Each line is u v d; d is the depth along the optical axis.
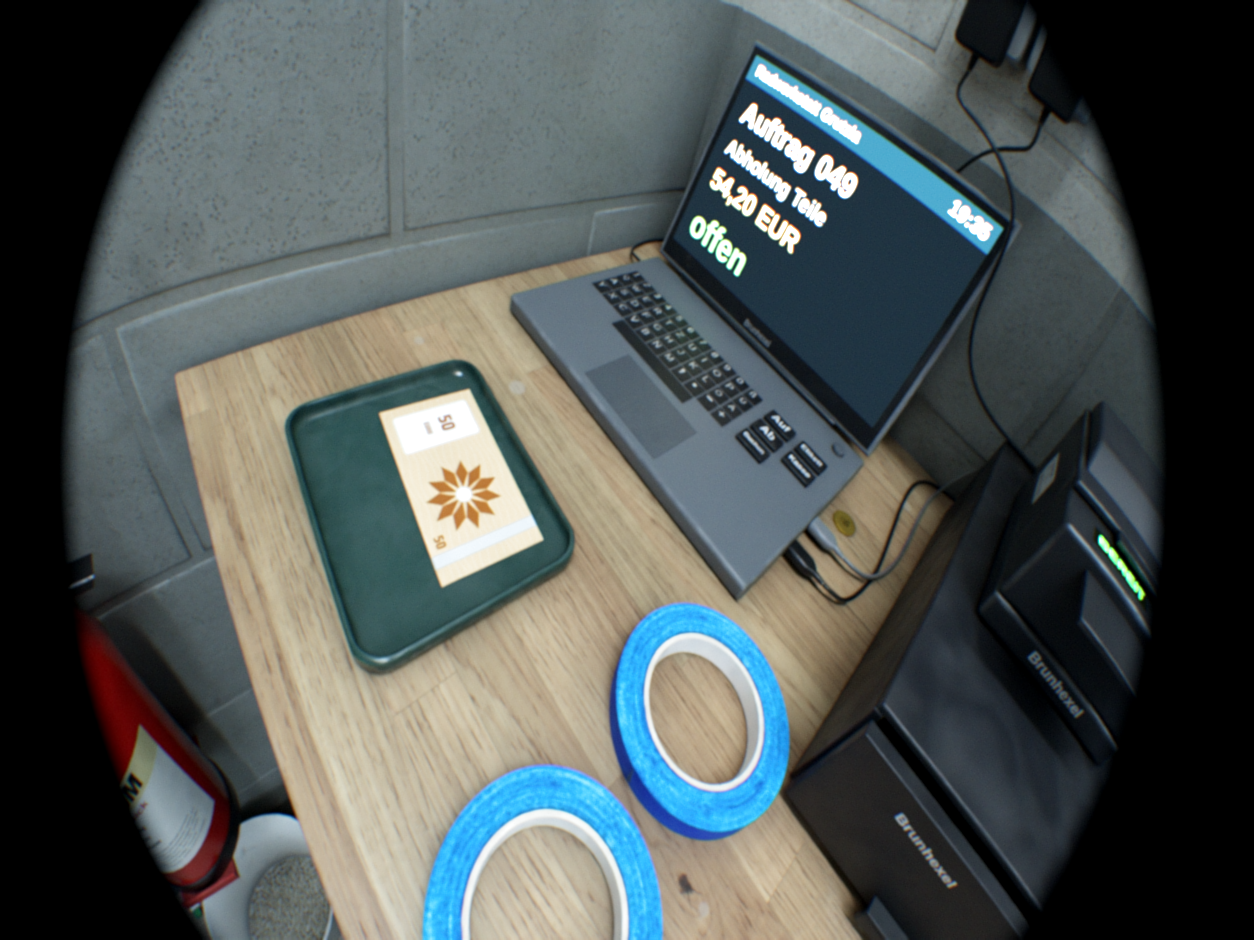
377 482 0.347
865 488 0.503
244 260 0.363
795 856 0.281
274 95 0.315
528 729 0.286
